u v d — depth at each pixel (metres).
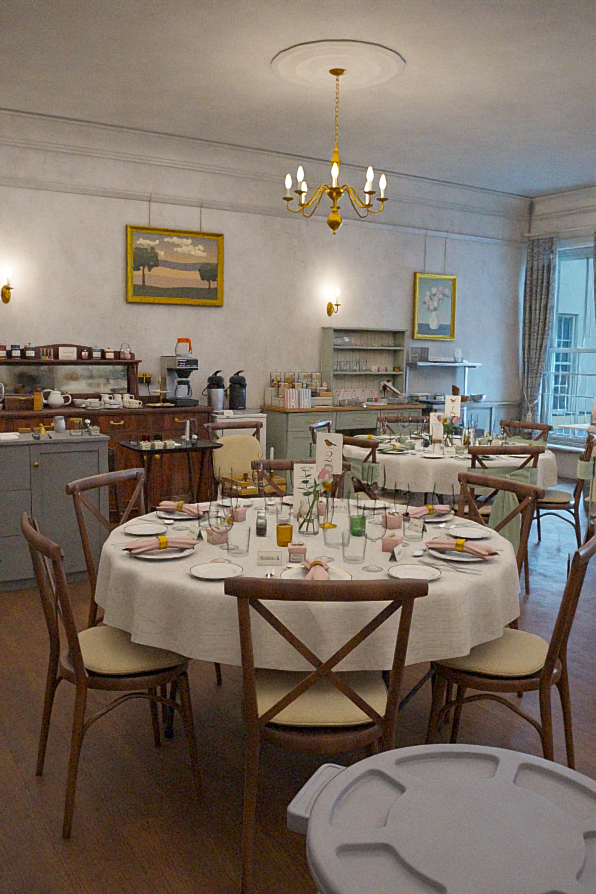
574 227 8.222
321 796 1.141
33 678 3.222
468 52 4.442
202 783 2.463
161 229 6.538
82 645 2.350
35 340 6.143
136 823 2.239
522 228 8.849
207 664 3.416
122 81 5.042
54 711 2.931
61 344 6.193
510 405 9.063
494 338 8.814
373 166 7.338
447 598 2.100
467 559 2.349
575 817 1.109
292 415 6.910
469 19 3.986
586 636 3.811
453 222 8.289
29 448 4.326
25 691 3.096
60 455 4.417
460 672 2.281
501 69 4.698
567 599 2.100
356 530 2.686
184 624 2.098
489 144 6.443
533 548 5.550
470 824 1.072
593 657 3.543
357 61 4.578
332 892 0.943
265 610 1.801
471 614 2.182
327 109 5.601
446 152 6.749
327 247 7.485
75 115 5.802
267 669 2.204
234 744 2.718
